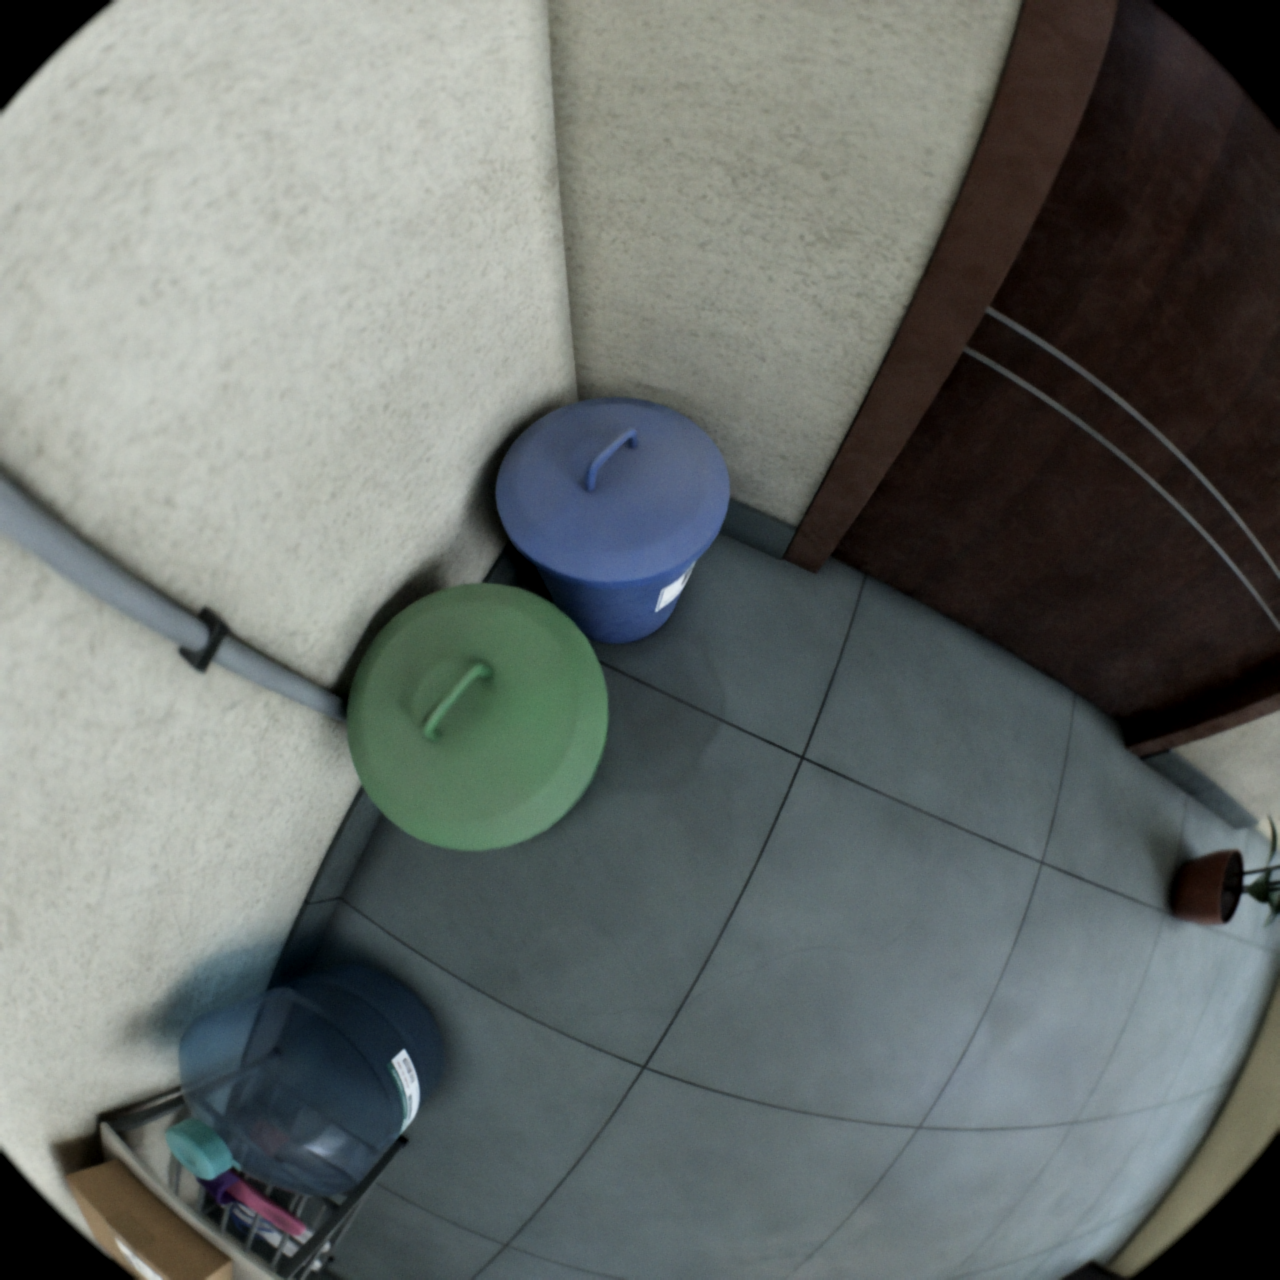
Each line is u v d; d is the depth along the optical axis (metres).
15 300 0.065
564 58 0.267
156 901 0.299
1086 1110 0.434
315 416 0.336
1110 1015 0.535
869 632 0.848
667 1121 0.550
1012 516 0.581
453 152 0.283
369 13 0.114
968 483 0.584
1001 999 0.598
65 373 0.124
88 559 0.175
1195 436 0.294
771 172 0.332
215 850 0.382
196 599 0.294
